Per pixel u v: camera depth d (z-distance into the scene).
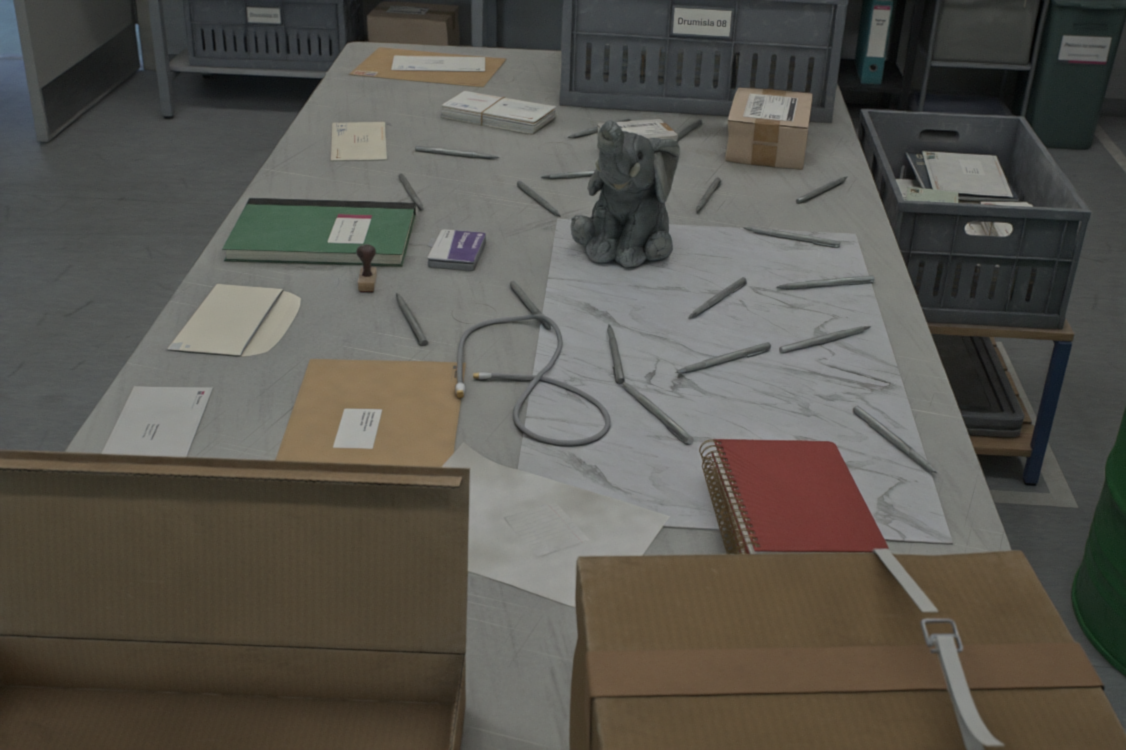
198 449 1.774
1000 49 5.006
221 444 1.786
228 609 1.336
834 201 2.573
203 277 2.214
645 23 2.906
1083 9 4.851
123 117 5.132
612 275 2.259
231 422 1.833
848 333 2.088
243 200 2.495
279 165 2.651
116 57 5.391
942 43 5.010
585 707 1.089
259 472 1.287
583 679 1.127
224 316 2.082
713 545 1.626
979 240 2.884
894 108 5.485
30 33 4.675
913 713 1.023
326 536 1.318
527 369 1.982
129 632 1.343
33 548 1.326
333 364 1.973
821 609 1.126
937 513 1.692
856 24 5.376
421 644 1.340
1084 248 4.333
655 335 2.079
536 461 1.768
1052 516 3.045
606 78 3.060
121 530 1.322
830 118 2.951
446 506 1.310
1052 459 3.248
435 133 2.833
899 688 1.044
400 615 1.334
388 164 2.672
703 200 2.532
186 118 5.143
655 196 2.276
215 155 4.819
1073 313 3.929
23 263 4.016
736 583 1.151
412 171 2.644
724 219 2.483
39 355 3.544
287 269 2.249
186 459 1.305
